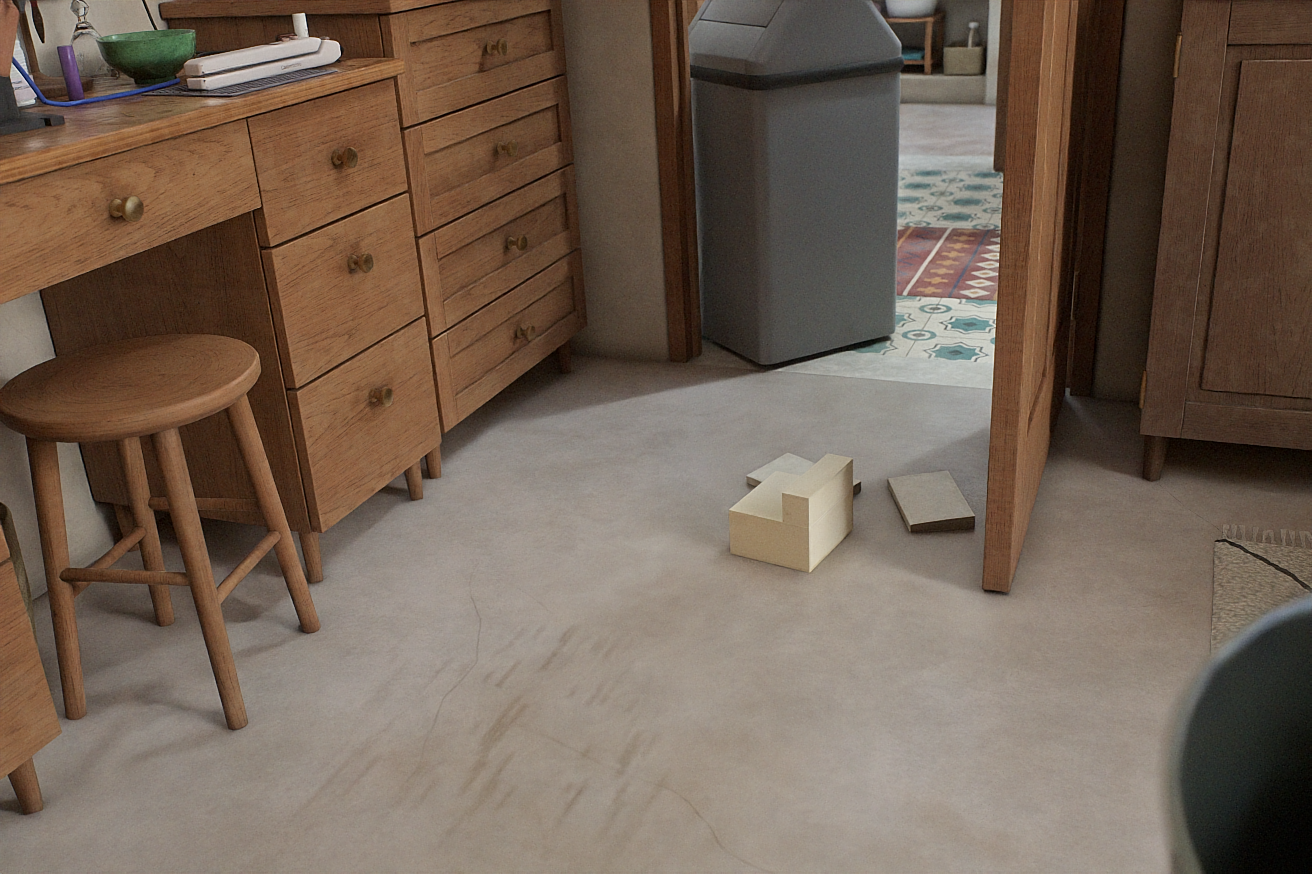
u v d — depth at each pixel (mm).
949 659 1736
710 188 2788
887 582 1932
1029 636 1776
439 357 2251
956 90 5734
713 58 2652
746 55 2555
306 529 1965
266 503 1786
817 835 1433
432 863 1426
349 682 1766
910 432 2440
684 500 2226
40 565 2036
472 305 2340
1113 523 2063
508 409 2664
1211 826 437
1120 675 1680
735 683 1712
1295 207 1910
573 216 2694
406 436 2150
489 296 2395
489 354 2432
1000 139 4401
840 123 2657
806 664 1744
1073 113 2094
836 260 2768
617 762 1572
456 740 1631
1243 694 432
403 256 2087
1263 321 1989
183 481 1573
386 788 1551
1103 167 2369
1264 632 433
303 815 1513
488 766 1579
